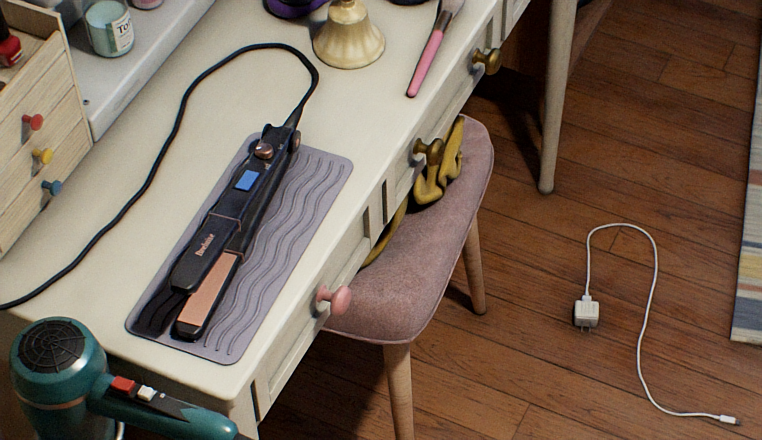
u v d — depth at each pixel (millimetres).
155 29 1659
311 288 1496
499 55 1796
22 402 1366
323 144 1603
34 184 1502
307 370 2326
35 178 1500
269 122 1622
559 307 2411
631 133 2656
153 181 1566
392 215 1723
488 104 2696
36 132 1474
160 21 1667
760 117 2668
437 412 2282
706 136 2655
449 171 1935
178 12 1677
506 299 2420
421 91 1655
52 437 1399
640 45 2799
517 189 2569
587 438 2257
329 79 1665
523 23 2419
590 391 2310
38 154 1476
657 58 2778
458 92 1823
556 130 2435
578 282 2444
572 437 2258
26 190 1492
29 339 1352
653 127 2666
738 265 2470
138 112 1628
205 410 1333
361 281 1878
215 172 1575
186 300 1466
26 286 1476
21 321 1462
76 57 1629
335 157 1588
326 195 1555
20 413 2032
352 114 1631
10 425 2017
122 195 1553
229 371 1417
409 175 1737
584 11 2577
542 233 2508
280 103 1640
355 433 2256
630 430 2267
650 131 2660
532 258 2474
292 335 1570
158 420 1337
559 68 2319
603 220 2528
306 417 2272
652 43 2803
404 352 1958
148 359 1424
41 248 1507
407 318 1865
